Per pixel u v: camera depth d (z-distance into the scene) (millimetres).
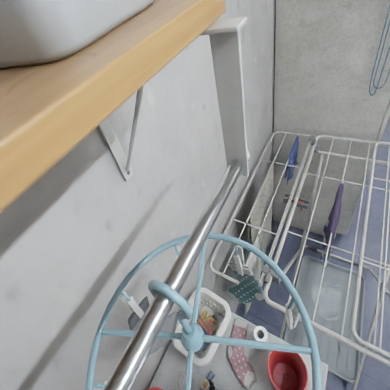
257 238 1001
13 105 130
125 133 497
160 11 206
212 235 408
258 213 1191
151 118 555
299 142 1505
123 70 147
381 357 665
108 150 468
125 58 147
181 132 671
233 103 265
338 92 1215
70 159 405
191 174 764
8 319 369
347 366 1368
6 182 105
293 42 1180
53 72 157
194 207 825
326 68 1176
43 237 391
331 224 963
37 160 115
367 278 1641
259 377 723
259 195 1153
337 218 988
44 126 114
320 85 1238
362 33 1025
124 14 204
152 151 581
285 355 702
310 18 1086
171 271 233
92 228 472
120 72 146
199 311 880
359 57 1082
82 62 156
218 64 246
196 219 856
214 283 1156
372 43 1028
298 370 684
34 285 394
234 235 1284
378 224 1868
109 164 477
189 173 752
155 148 588
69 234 431
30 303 394
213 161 884
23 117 114
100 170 461
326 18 1056
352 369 1357
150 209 618
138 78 159
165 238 705
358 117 1239
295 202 1069
